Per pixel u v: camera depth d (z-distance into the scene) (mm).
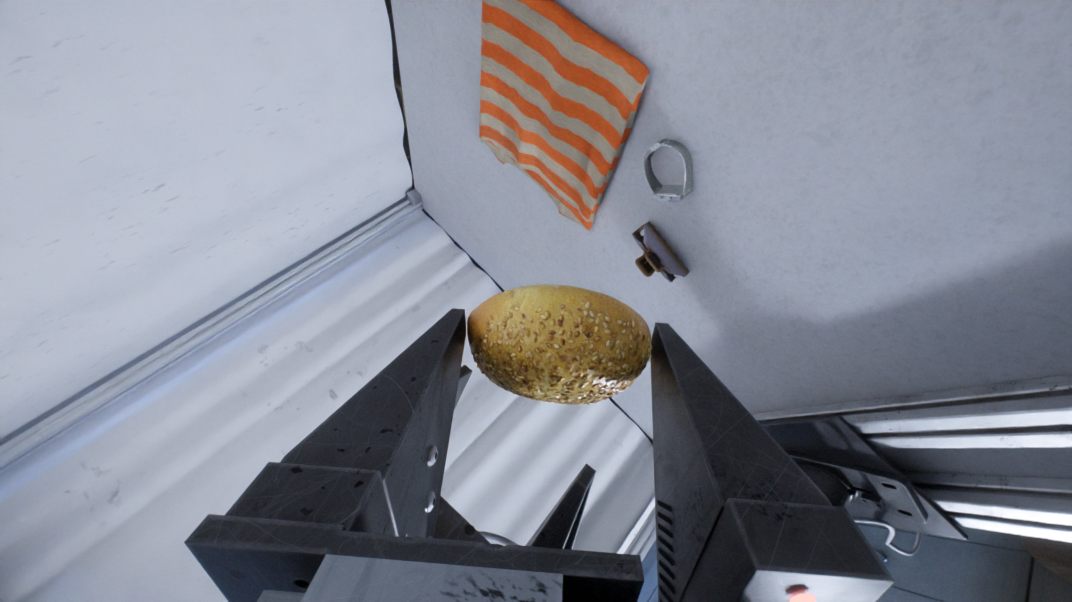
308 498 75
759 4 290
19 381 609
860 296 378
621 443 961
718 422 102
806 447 509
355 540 65
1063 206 249
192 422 771
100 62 418
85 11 384
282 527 66
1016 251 279
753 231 413
